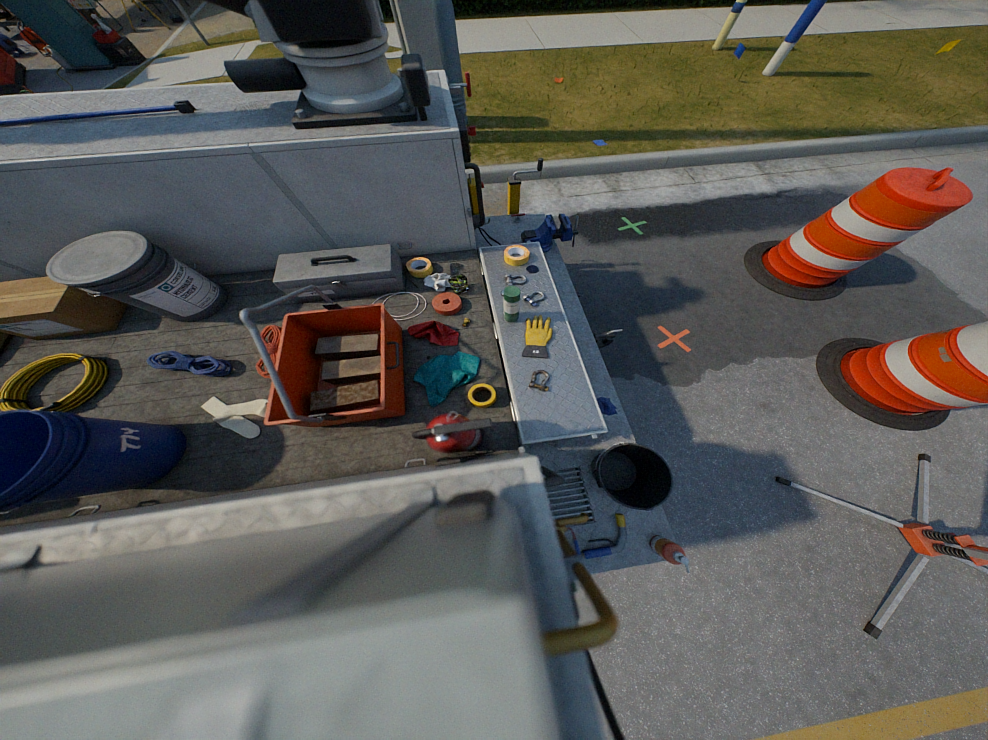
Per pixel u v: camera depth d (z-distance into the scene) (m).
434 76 1.162
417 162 1.058
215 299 1.334
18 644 0.163
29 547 0.417
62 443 0.766
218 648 0.137
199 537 0.426
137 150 0.910
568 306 1.589
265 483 1.015
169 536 0.426
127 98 1.073
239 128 0.972
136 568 0.304
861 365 2.008
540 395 1.126
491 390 1.103
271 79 0.951
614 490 1.155
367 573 0.194
